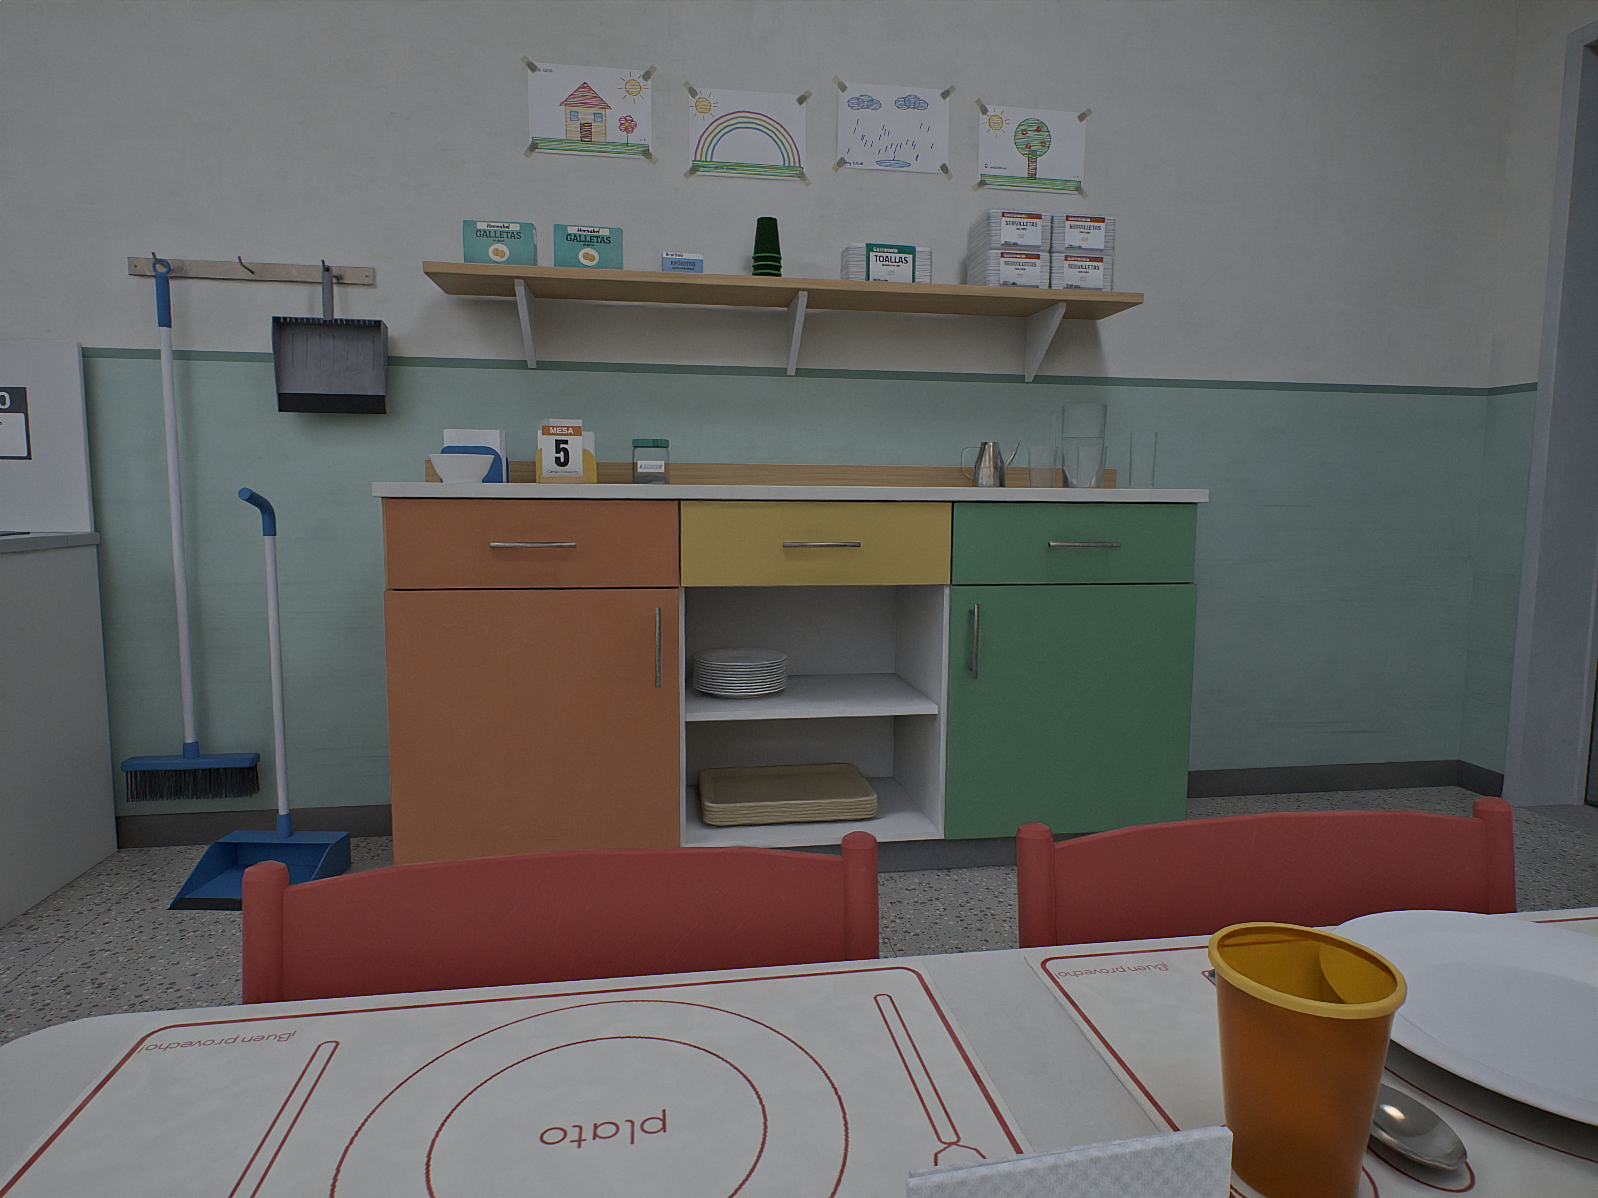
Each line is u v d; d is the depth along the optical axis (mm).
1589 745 2742
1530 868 2281
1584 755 2740
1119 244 2596
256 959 568
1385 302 2741
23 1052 494
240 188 2239
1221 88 2597
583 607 1994
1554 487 2646
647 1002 543
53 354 2175
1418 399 2790
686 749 2518
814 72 2421
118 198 2201
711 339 2449
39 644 2037
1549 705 2717
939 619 2174
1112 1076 481
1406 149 2702
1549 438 2627
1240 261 2657
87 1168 407
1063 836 2291
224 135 2223
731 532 2027
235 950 1826
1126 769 2233
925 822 2252
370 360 2287
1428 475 2821
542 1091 462
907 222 2498
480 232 2174
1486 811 720
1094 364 2620
